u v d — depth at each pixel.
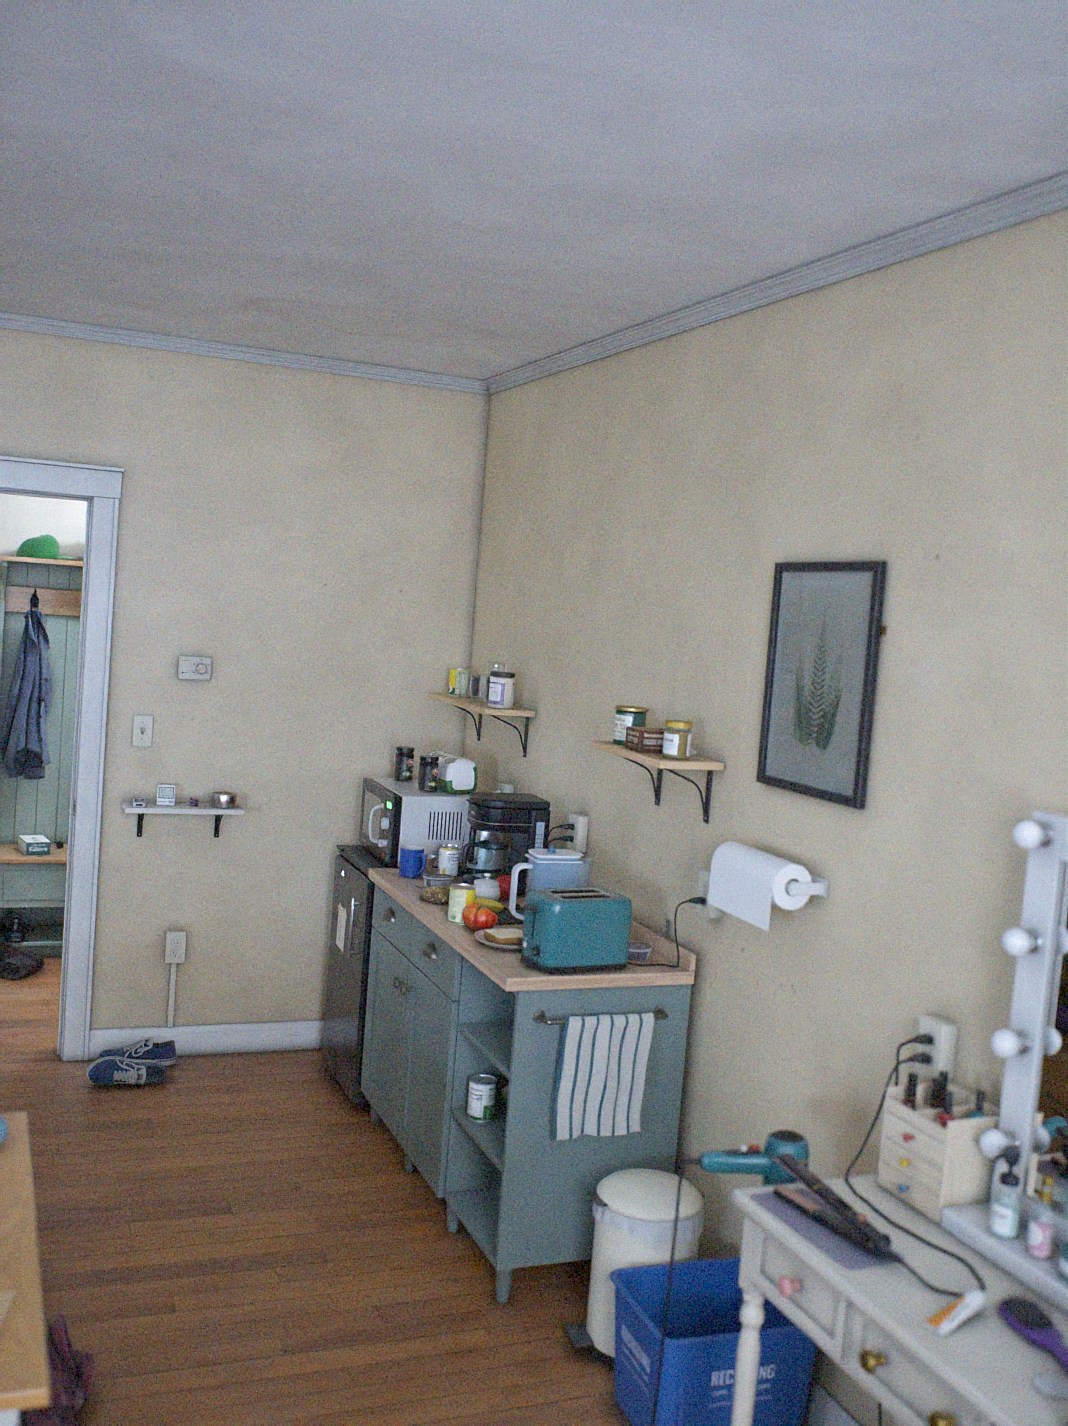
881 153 2.398
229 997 5.130
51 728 6.400
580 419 4.471
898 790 2.844
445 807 4.677
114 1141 4.248
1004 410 2.597
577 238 3.117
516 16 1.954
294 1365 3.100
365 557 5.169
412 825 4.640
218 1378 3.023
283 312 4.232
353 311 4.135
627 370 4.157
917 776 2.789
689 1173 3.574
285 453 5.019
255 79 2.279
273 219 3.155
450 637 5.327
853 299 3.075
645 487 4.007
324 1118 4.573
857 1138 2.915
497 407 5.208
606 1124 3.421
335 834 5.226
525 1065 3.395
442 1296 3.464
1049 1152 2.292
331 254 3.447
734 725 3.473
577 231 3.059
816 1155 3.051
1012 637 2.550
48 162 2.837
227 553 4.973
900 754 2.844
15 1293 1.936
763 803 3.328
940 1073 2.541
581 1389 3.095
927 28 1.884
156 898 4.993
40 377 4.676
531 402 4.882
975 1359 1.948
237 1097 4.697
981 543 2.641
